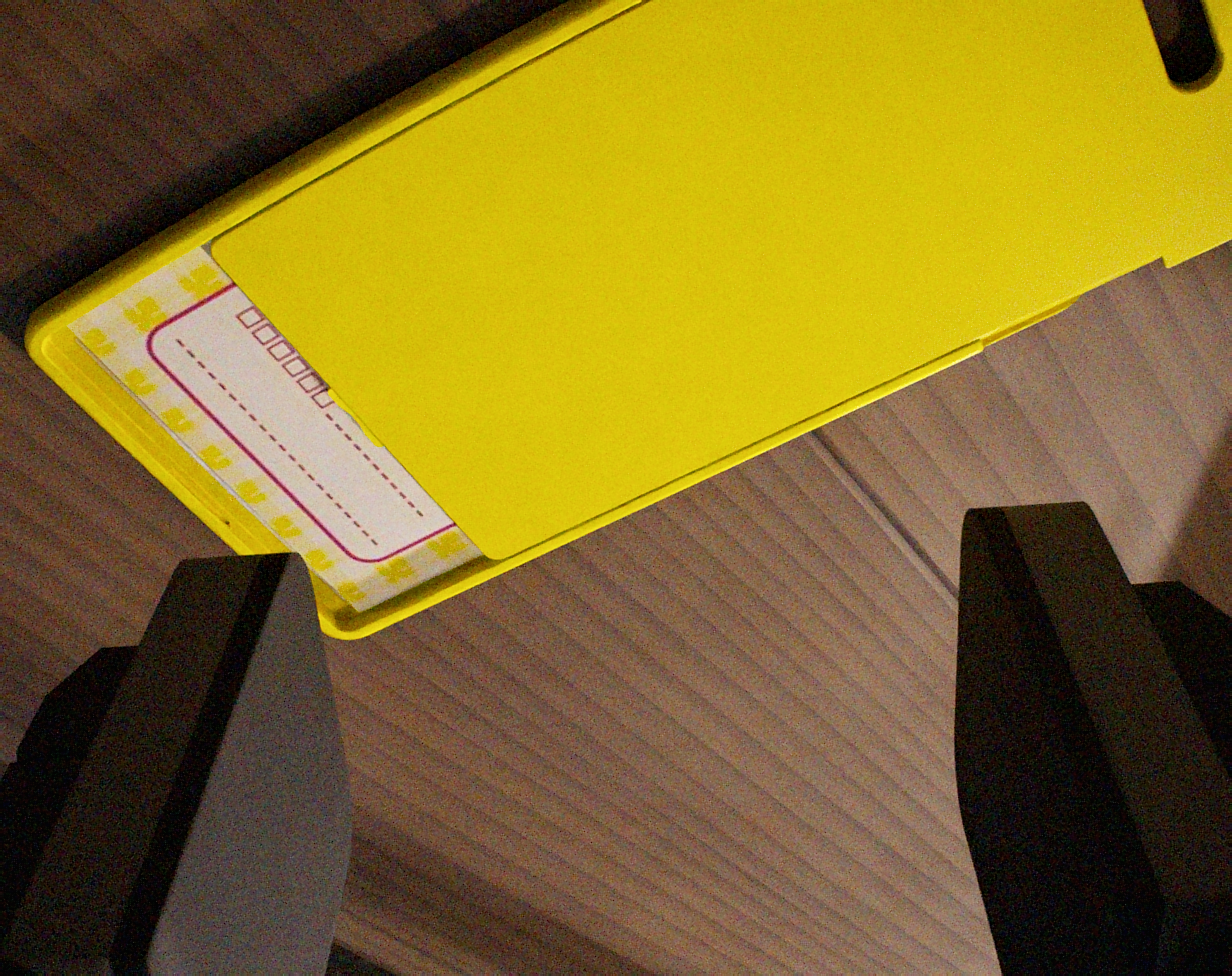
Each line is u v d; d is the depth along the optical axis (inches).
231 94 5.74
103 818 2.79
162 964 2.54
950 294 6.69
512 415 6.87
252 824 3.15
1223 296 7.07
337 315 6.37
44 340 6.31
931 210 6.36
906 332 6.81
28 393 6.61
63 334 6.35
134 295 6.23
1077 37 5.84
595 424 6.97
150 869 2.65
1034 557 3.35
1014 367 7.24
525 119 5.83
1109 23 5.80
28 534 7.19
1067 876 2.80
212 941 2.82
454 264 6.26
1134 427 7.62
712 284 6.50
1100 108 6.08
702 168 6.09
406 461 6.98
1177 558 8.39
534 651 8.24
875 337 6.81
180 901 2.66
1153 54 5.92
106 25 5.46
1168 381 7.42
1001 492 7.83
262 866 3.20
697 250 6.37
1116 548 8.26
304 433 6.87
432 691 8.37
